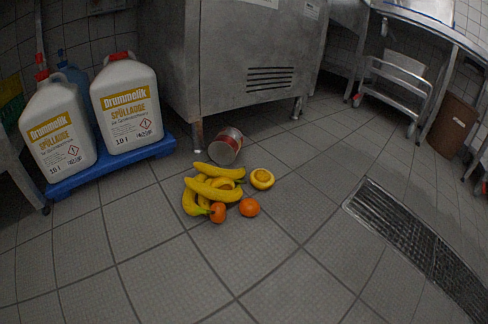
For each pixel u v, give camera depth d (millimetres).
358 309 270
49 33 412
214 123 838
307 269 360
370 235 426
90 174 449
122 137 491
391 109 1513
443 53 782
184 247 384
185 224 432
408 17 595
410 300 251
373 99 1647
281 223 458
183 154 645
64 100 313
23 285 161
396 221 466
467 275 225
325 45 1767
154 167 580
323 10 550
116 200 456
